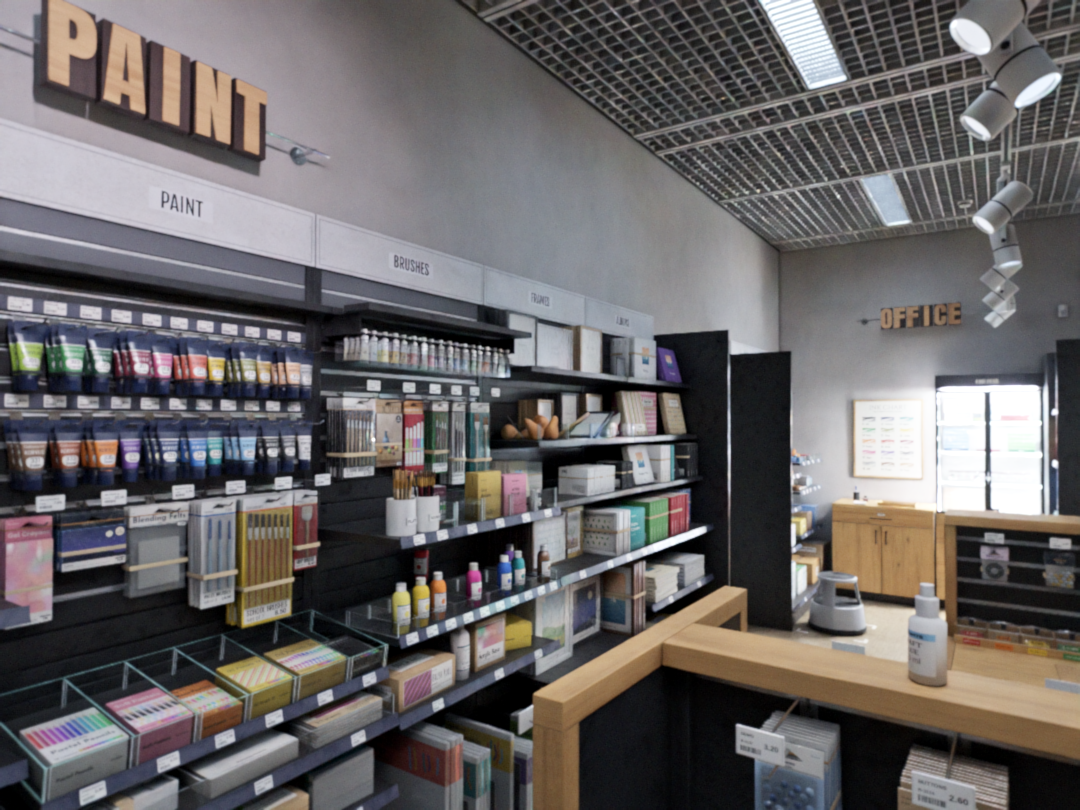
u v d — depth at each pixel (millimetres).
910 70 3557
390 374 2567
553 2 3029
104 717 1497
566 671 2933
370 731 1931
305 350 2178
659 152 4659
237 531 1987
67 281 1677
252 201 2085
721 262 5881
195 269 1946
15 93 1650
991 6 1448
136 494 1808
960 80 3665
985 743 835
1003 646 2306
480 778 2205
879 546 6353
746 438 5712
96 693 1724
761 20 3177
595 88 3782
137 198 1806
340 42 2472
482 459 2863
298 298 2232
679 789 1046
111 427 1699
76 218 1695
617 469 3457
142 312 1818
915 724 878
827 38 3307
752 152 4691
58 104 1726
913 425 6663
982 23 1454
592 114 4016
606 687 894
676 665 1020
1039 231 6147
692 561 4045
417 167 2796
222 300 1983
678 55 3453
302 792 1782
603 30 3270
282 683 1753
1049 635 2313
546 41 3351
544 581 2731
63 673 1663
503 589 2511
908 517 6225
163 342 1845
